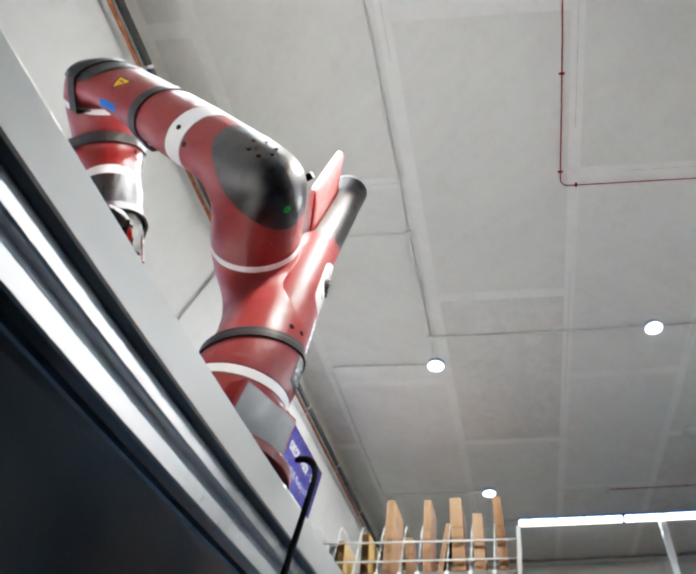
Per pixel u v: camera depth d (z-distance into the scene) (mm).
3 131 211
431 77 2706
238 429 378
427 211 3214
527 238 3345
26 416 334
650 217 3253
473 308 3725
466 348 3989
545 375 4198
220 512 360
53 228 240
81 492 398
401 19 2530
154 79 681
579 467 5100
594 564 6460
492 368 4138
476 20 2536
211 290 2969
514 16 2525
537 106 2806
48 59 1949
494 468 5097
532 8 2503
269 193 588
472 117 2842
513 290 3620
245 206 583
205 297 2904
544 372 4174
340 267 3487
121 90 644
